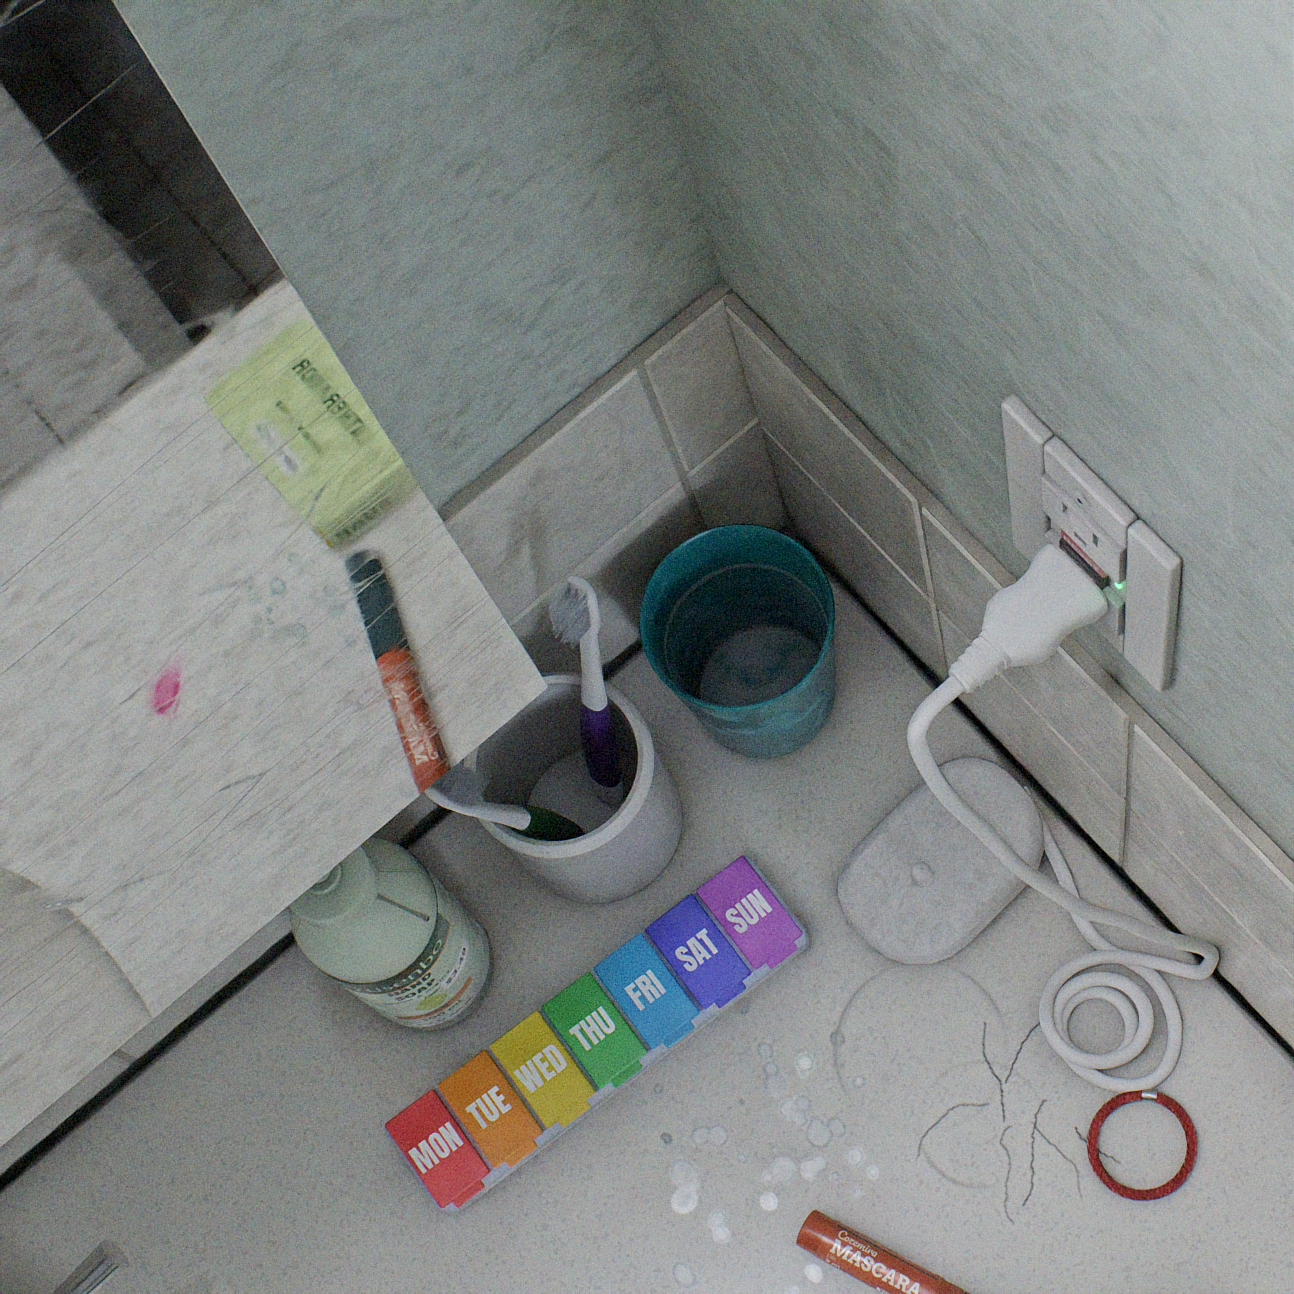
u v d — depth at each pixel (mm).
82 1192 1044
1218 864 911
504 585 986
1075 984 1041
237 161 692
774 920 1046
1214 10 463
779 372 943
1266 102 472
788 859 1082
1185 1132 1023
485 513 932
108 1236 1036
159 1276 1028
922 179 672
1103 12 504
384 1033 1063
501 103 763
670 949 1044
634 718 1010
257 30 659
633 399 951
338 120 712
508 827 1005
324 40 681
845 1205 1024
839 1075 1045
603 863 1023
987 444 803
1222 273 547
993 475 823
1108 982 1040
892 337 807
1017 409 735
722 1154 1035
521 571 988
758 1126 1039
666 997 1037
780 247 845
